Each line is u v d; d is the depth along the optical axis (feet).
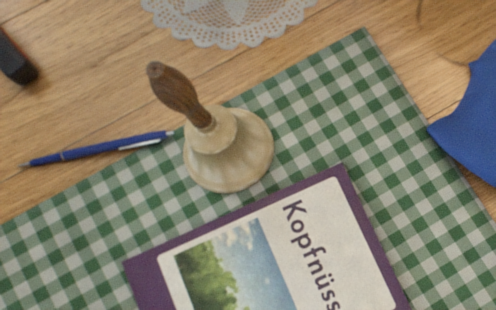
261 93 1.943
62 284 1.800
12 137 1.920
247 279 1.775
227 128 1.718
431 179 1.873
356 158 1.891
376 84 1.949
